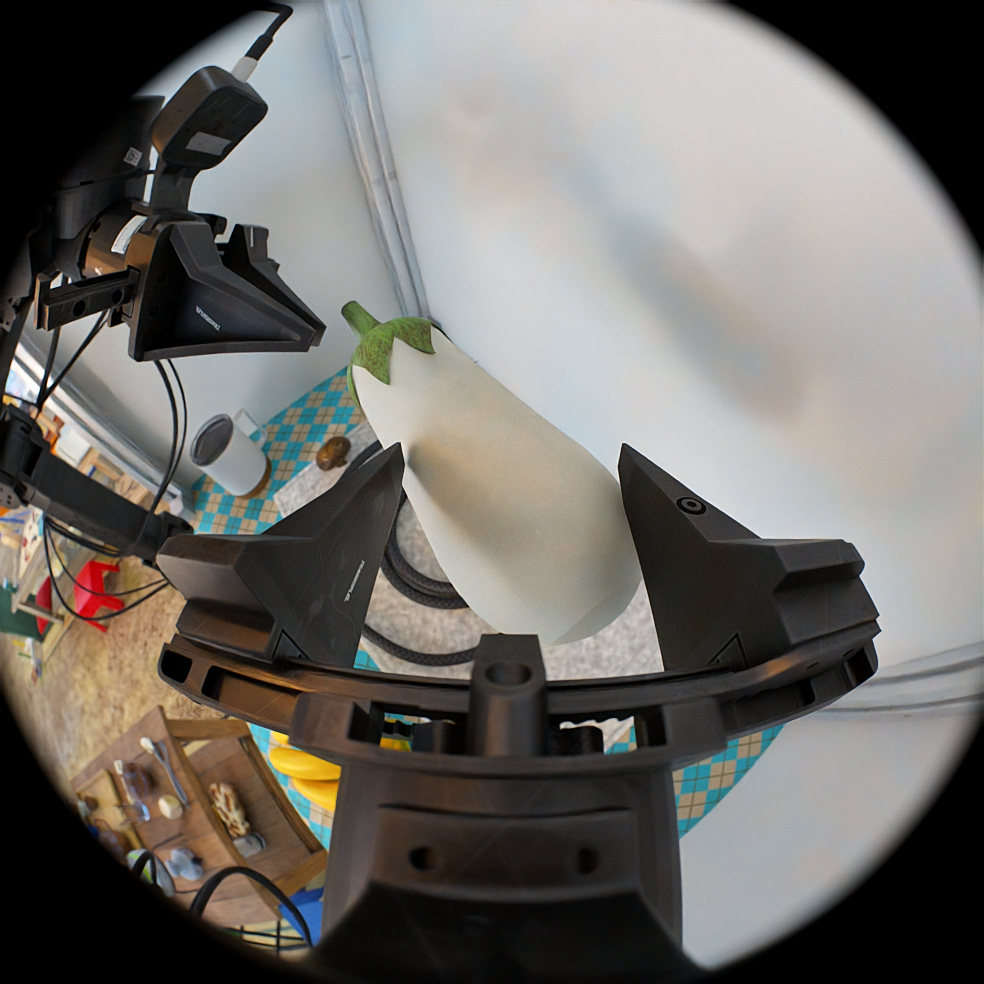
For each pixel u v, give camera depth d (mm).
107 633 1120
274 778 832
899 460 129
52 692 859
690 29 58
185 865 299
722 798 270
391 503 117
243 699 58
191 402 442
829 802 137
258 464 492
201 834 392
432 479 123
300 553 71
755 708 55
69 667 981
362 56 197
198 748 899
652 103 118
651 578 102
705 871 174
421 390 128
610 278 260
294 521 82
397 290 562
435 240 430
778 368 185
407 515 471
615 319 288
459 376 132
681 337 242
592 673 365
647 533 104
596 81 126
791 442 206
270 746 333
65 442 880
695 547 78
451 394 127
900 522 141
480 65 160
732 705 57
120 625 1148
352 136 307
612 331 301
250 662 60
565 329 354
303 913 457
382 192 387
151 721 529
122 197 69
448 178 313
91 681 969
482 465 117
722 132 105
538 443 121
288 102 219
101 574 1138
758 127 87
